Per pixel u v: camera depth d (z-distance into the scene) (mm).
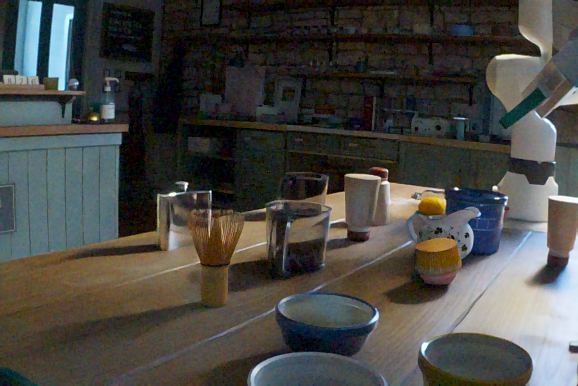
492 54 3671
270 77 4713
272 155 3938
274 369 365
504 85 1175
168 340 483
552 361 459
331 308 506
